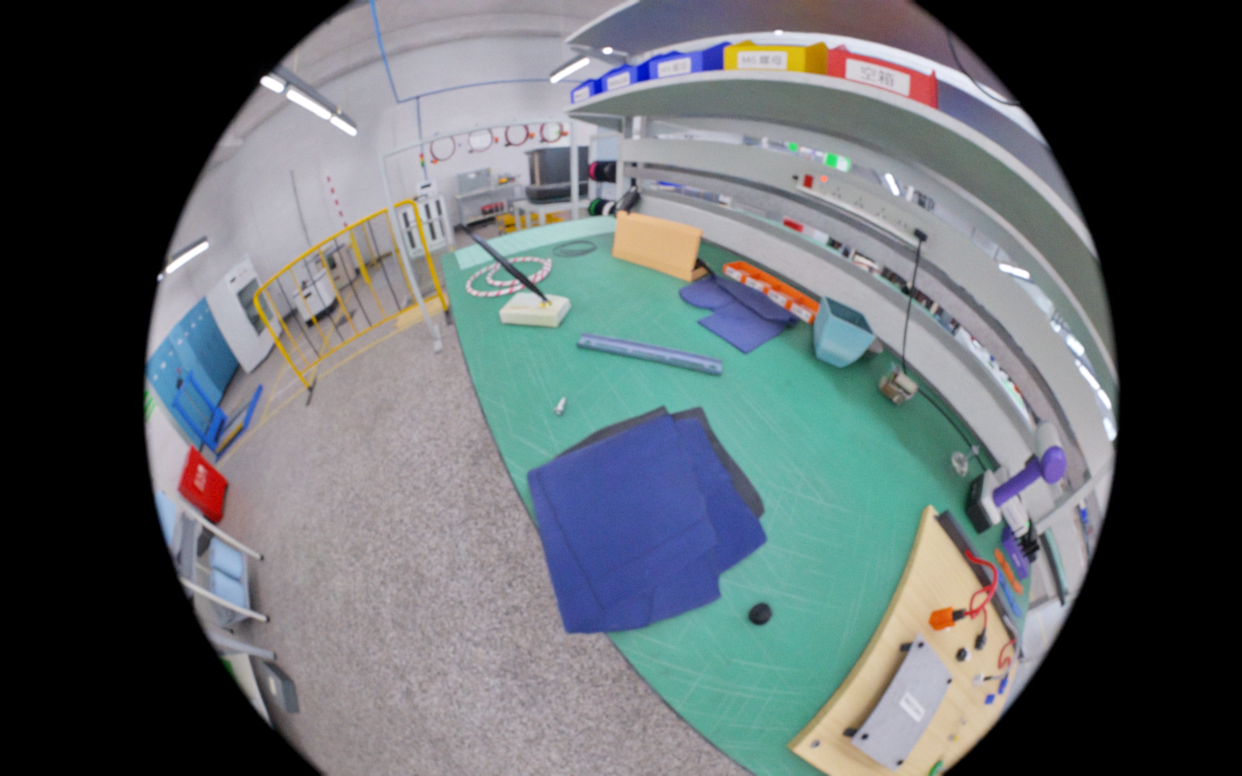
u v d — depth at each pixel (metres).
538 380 0.331
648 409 0.309
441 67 1.427
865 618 0.145
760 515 0.218
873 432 0.297
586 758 0.344
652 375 0.346
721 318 0.440
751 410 0.315
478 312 0.440
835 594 0.169
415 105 1.750
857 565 0.184
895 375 0.323
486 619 0.663
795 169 0.401
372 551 0.713
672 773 0.299
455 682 0.468
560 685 0.542
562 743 0.381
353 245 2.157
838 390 0.349
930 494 0.224
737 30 0.212
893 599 0.146
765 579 0.188
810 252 0.568
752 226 0.668
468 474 1.030
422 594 0.665
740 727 0.098
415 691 0.384
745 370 0.363
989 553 0.128
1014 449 0.174
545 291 0.489
